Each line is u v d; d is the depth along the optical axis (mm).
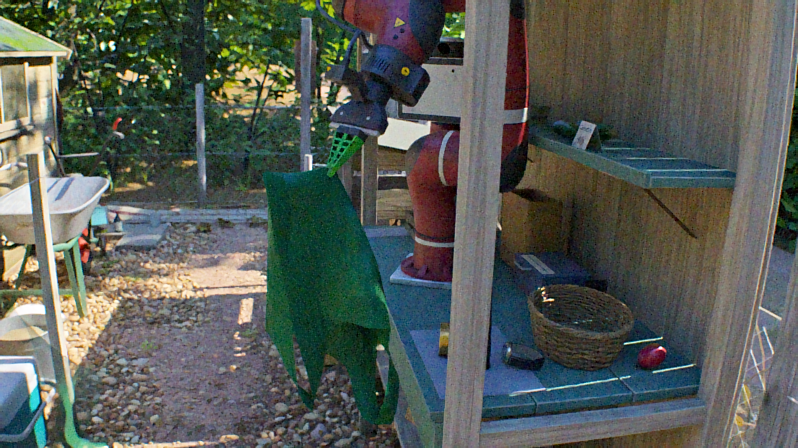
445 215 1600
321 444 2309
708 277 1171
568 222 1809
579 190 1735
